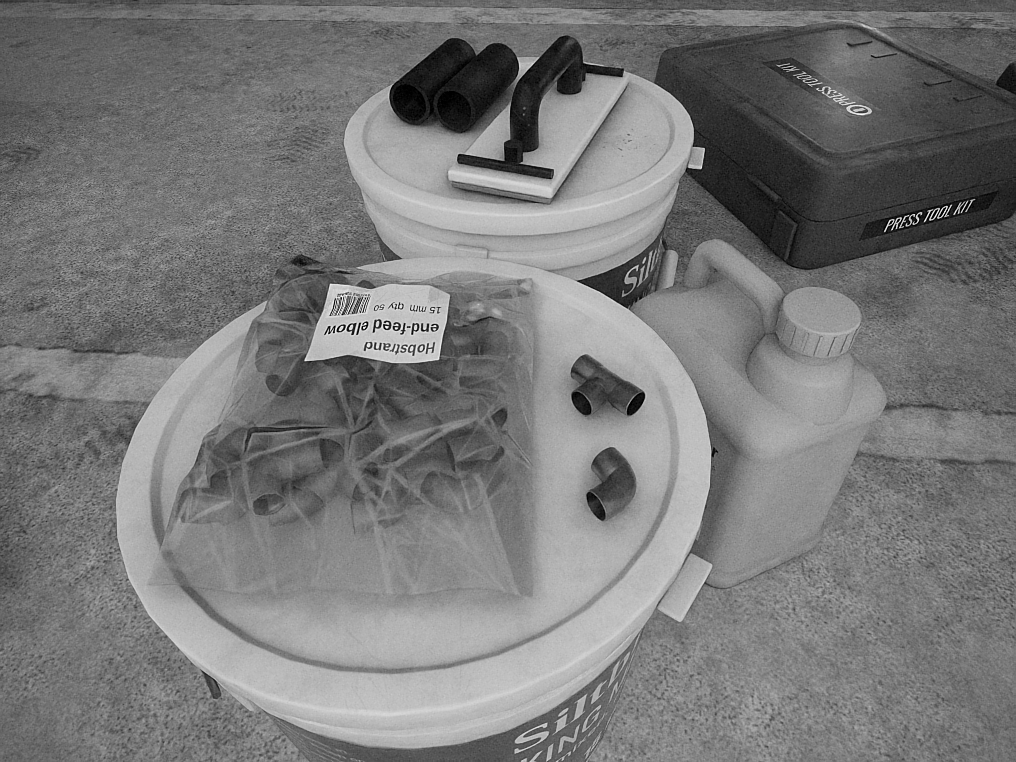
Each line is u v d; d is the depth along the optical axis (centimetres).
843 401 51.4
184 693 59.6
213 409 42.5
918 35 160.0
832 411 51.2
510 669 30.5
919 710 57.2
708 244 57.9
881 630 62.0
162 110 141.2
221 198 116.6
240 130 134.1
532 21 172.4
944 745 55.3
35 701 59.4
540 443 40.1
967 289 95.2
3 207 116.2
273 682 30.3
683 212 110.4
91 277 101.8
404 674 30.5
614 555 34.9
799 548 64.8
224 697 59.2
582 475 38.4
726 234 105.8
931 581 65.2
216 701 59.0
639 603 32.5
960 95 102.8
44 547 70.0
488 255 59.9
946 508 70.8
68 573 67.9
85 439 79.9
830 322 48.3
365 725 30.4
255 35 170.0
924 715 56.9
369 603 33.4
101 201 116.8
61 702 59.3
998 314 91.5
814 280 97.4
